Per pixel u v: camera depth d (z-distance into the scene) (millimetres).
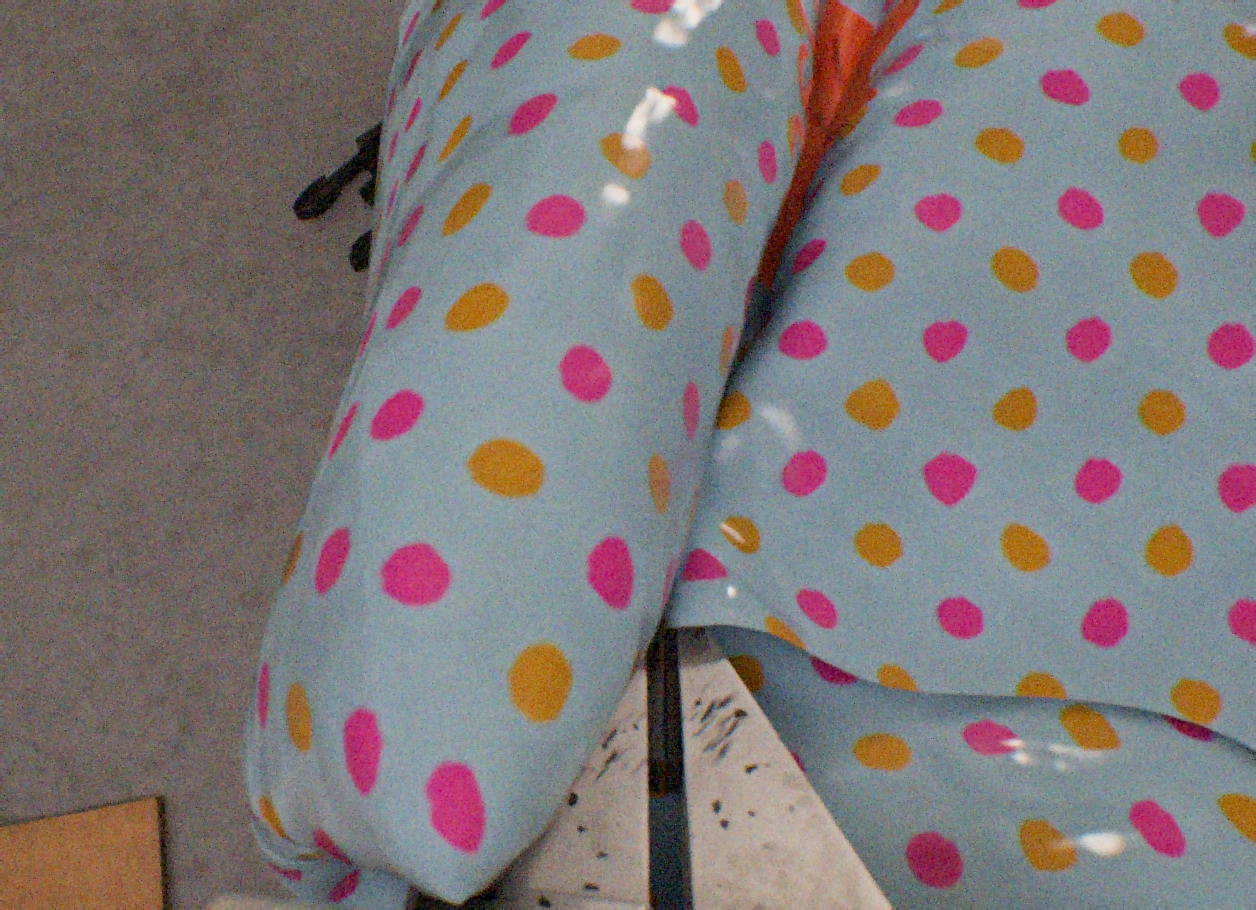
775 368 171
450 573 98
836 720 161
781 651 171
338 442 125
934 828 146
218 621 239
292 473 252
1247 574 165
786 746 158
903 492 167
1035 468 167
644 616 112
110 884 216
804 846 113
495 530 102
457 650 93
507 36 162
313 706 101
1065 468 167
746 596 150
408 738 87
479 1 183
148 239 289
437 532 101
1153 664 160
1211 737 157
